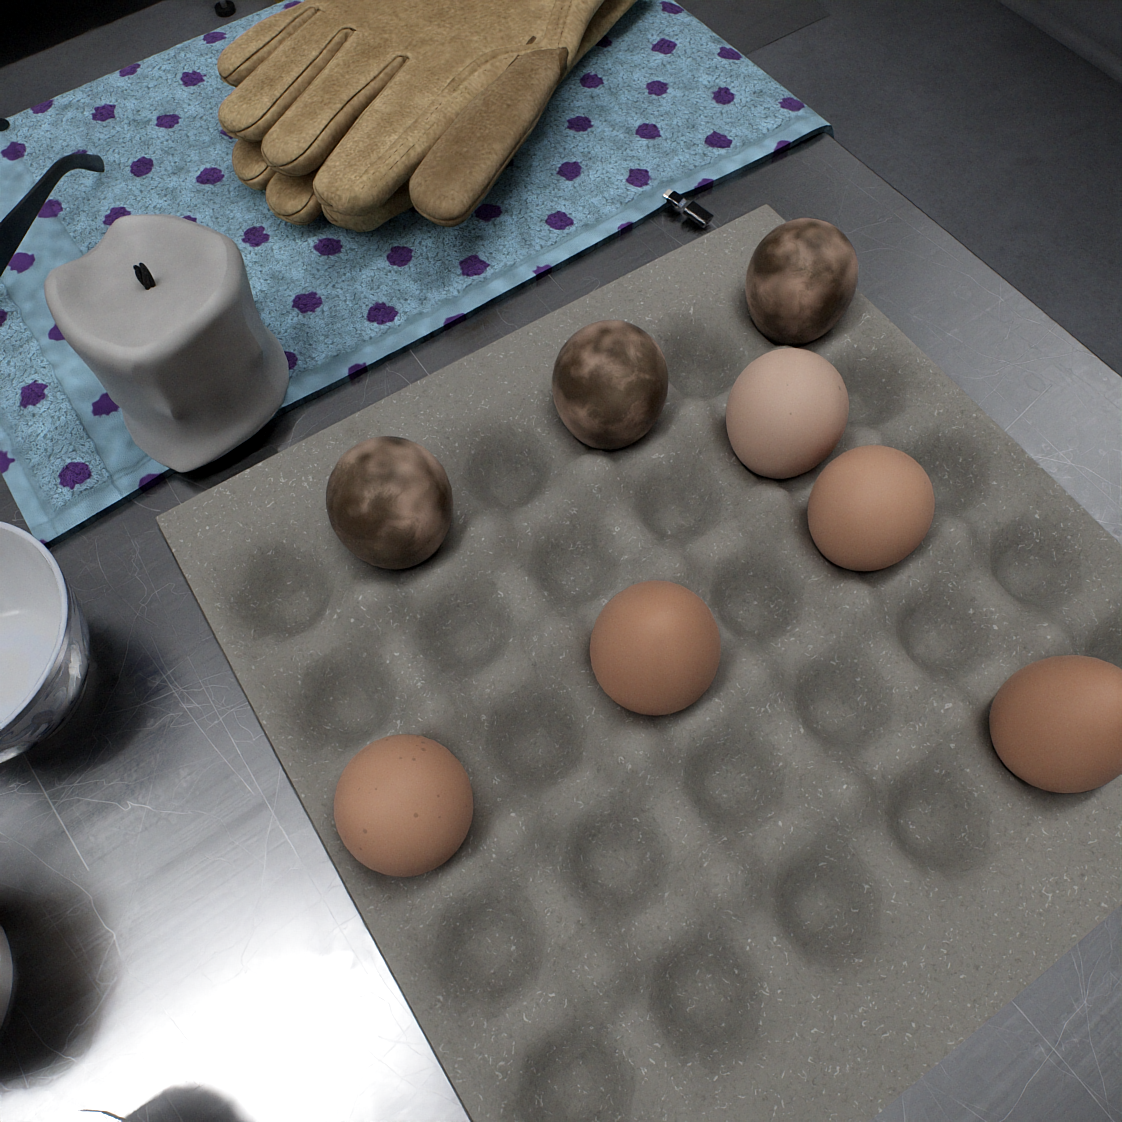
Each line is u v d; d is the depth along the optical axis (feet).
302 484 1.130
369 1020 0.942
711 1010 0.931
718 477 1.154
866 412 1.260
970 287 1.382
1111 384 1.299
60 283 1.060
